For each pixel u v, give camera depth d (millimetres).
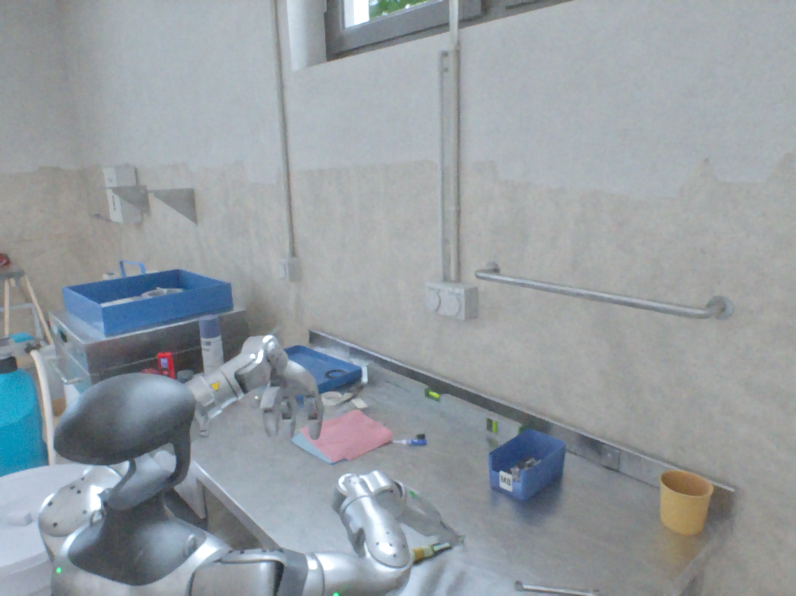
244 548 1528
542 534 1057
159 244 3418
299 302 2264
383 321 1867
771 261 988
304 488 1228
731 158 1008
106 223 4241
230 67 2345
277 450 1392
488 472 1267
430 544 1039
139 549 606
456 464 1304
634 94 1116
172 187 3084
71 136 4389
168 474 678
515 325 1448
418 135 1590
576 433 1320
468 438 1421
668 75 1062
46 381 2402
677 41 1040
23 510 1710
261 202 2352
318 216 2046
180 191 2826
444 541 934
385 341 1879
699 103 1031
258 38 2138
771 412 1032
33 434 2404
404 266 1735
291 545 1049
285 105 2081
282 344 2442
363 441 1398
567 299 1316
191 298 2196
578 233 1263
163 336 2074
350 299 1989
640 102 1110
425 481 1240
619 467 1250
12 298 4308
